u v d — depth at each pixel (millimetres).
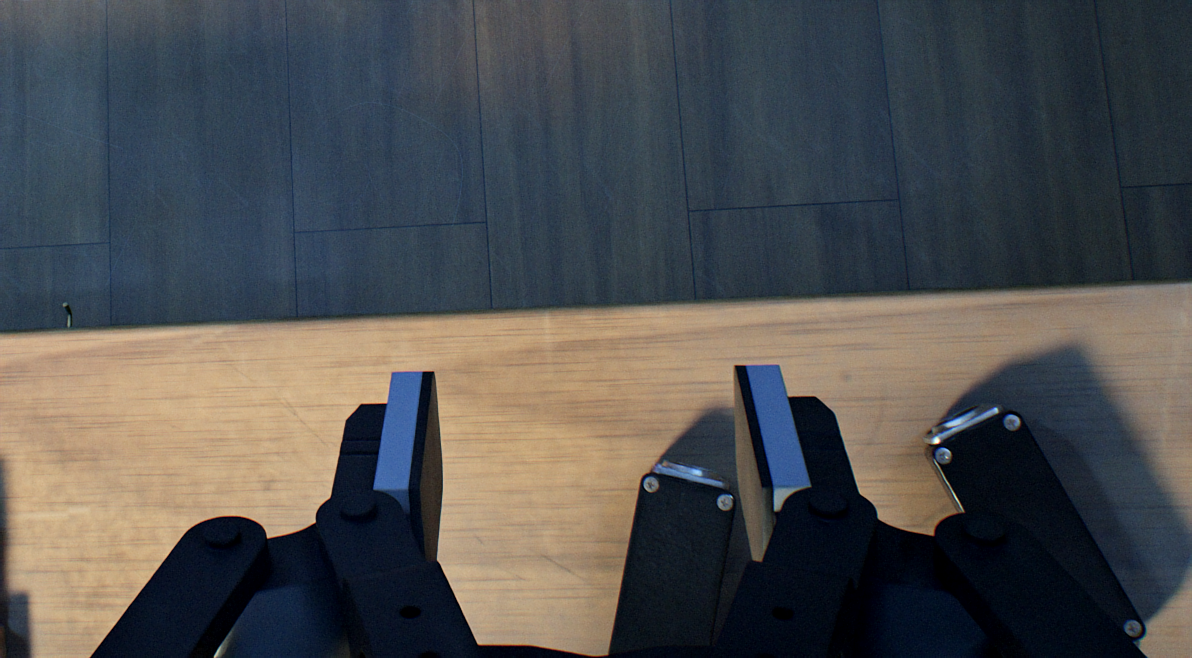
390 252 1699
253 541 237
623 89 1683
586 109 1687
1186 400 697
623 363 746
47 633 776
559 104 1693
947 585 220
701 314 744
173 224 1752
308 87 1751
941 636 222
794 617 203
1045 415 707
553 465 744
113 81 1797
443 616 209
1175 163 1564
